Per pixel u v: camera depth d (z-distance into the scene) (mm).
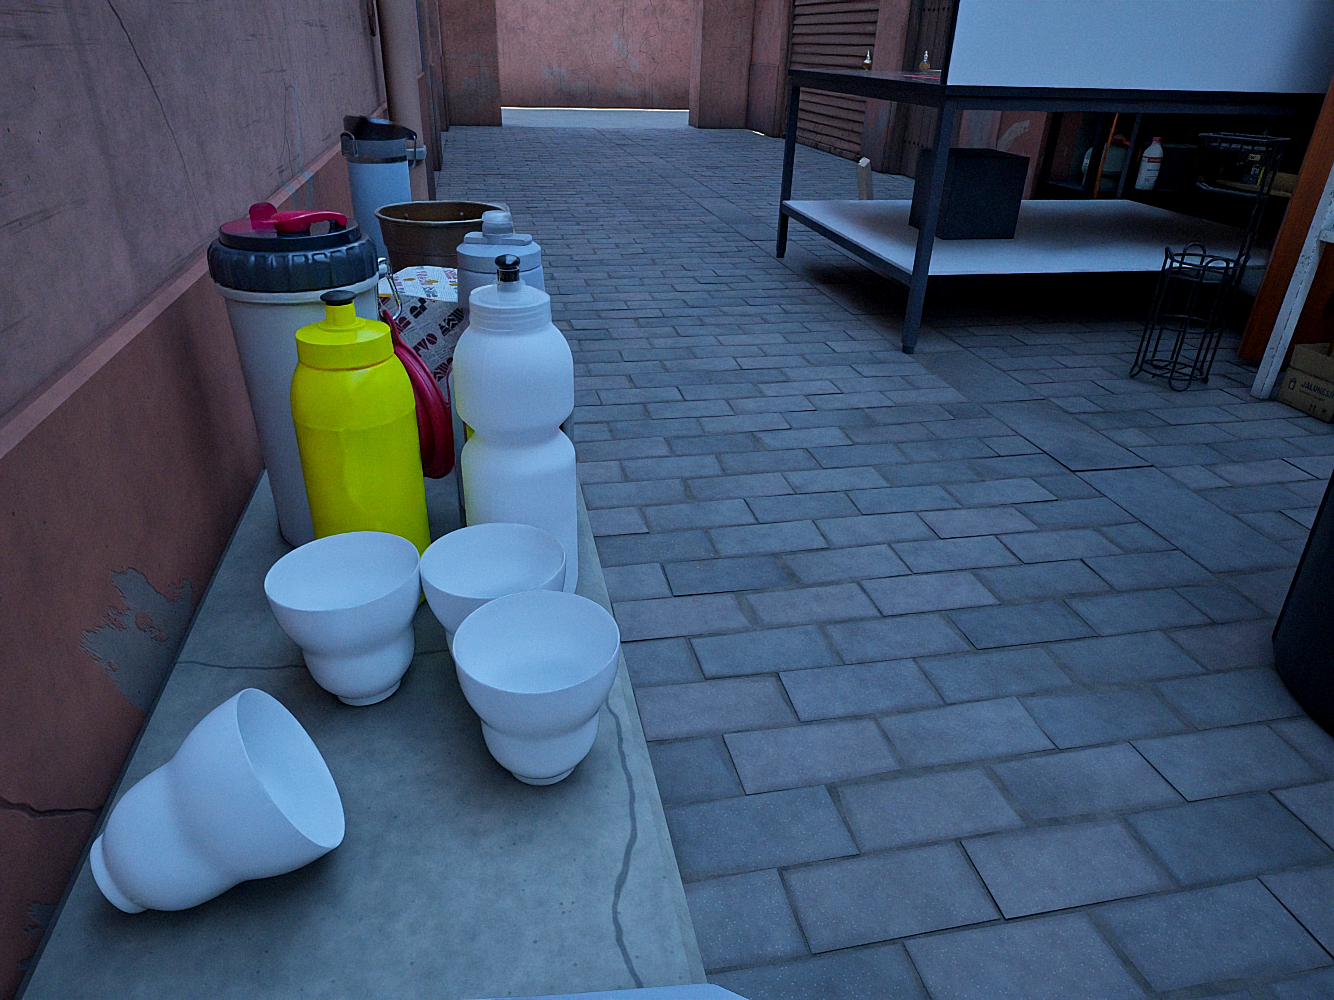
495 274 675
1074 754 1095
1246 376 2417
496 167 5879
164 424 574
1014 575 1468
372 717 506
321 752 480
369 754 480
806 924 874
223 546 678
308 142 1212
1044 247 2794
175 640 567
